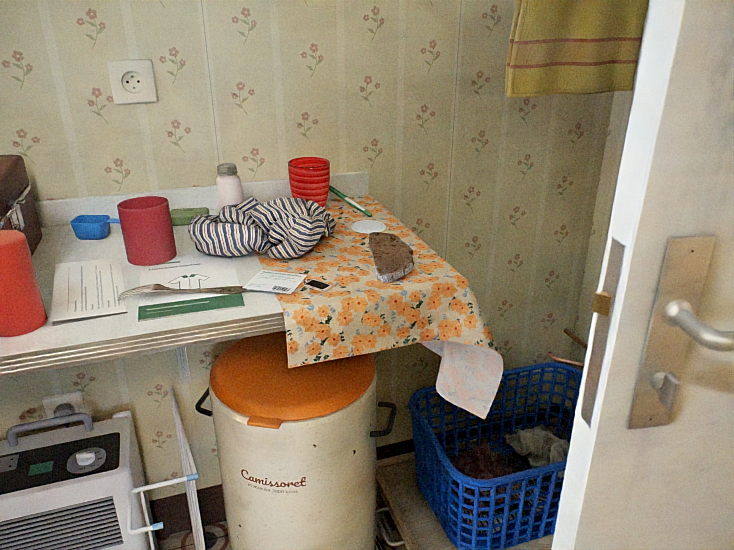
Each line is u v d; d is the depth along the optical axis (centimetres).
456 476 134.4
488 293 163.9
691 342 55.5
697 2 42.5
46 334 83.1
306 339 90.6
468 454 162.5
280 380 117.6
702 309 54.1
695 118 46.2
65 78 111.6
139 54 113.9
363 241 112.9
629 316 53.1
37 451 122.4
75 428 128.7
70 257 106.4
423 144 139.9
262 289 93.6
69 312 87.2
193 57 117.0
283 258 105.9
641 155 48.2
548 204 158.3
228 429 116.0
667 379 54.4
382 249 106.0
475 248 156.5
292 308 89.1
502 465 165.8
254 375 119.3
